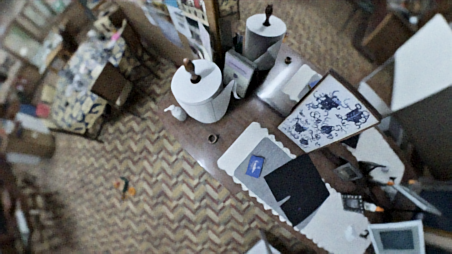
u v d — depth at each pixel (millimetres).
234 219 1374
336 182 596
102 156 1587
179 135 685
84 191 1437
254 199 596
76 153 1603
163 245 1280
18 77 1421
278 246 1262
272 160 637
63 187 1433
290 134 636
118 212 1379
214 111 576
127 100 1359
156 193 1460
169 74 1889
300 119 516
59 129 917
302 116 497
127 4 1138
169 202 1432
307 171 614
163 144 1617
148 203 1425
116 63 1082
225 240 1307
